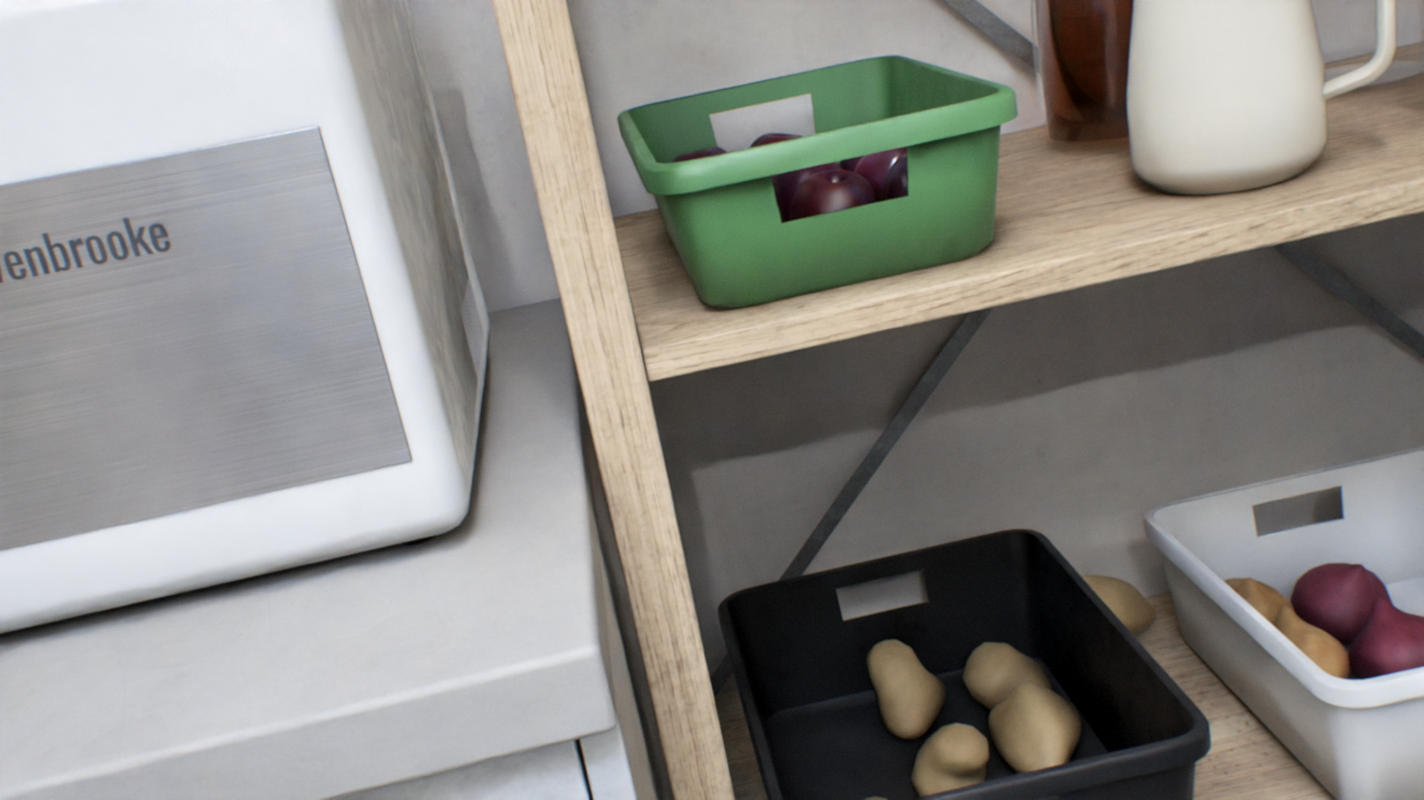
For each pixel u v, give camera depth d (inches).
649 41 42.35
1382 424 49.22
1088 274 29.56
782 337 29.10
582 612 23.00
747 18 42.53
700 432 46.12
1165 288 46.76
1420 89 38.16
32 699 23.88
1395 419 49.23
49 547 25.14
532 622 23.01
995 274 29.32
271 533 25.58
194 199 23.71
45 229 23.56
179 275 24.04
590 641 22.02
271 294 24.32
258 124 23.55
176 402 24.64
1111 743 40.56
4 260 23.62
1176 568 44.04
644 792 26.65
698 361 29.01
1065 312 46.56
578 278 28.07
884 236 30.00
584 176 27.51
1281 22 30.38
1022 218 33.25
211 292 24.18
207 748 21.43
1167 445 48.43
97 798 21.42
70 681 24.25
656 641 30.59
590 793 23.99
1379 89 39.18
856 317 29.18
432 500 25.79
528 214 43.36
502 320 42.55
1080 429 47.84
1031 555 45.55
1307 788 38.36
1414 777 36.24
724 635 42.84
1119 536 49.20
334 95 23.62
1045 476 48.18
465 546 26.53
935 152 29.40
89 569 25.35
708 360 29.03
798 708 46.02
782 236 29.65
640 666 38.84
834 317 29.12
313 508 25.55
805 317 29.04
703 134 39.24
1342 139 34.55
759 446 46.53
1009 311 46.30
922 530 48.18
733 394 45.89
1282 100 30.63
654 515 29.74
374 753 21.80
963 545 45.63
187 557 25.51
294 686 22.50
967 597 45.98
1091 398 47.57
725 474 46.66
